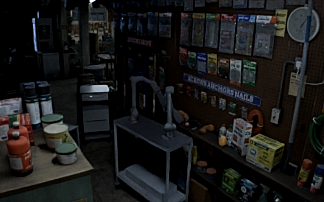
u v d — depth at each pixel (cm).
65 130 133.6
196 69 279.8
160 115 303.4
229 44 230.6
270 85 205.1
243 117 233.6
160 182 272.9
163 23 311.1
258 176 218.4
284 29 186.3
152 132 256.2
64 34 798.0
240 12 218.6
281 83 193.1
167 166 230.3
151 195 267.0
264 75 208.6
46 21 873.0
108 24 1134.3
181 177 291.3
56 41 879.8
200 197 264.0
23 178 109.4
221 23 236.3
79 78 461.0
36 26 859.7
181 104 312.2
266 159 192.0
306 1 167.7
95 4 752.1
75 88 728.3
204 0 248.6
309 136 175.2
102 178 328.5
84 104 417.7
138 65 389.0
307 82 177.6
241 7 212.7
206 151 273.2
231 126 226.5
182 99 309.1
